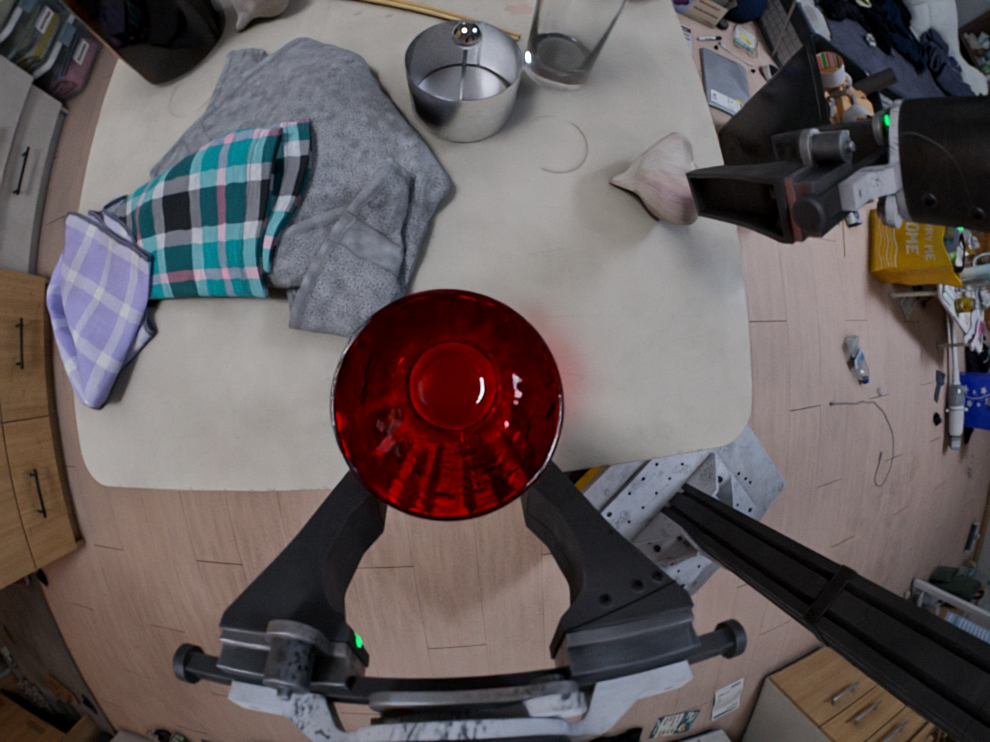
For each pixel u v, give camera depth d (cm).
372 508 13.7
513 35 24.7
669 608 9.4
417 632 99.9
